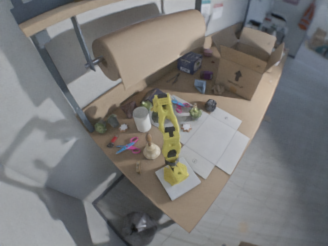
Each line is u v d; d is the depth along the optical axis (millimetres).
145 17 695
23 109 470
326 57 3443
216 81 980
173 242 1123
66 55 513
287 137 1717
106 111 840
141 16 673
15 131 475
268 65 736
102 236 862
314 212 1111
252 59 657
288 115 1952
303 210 1149
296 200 1227
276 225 1114
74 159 853
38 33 213
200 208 551
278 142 1681
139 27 471
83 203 1094
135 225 911
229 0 1187
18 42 341
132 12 621
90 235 740
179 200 575
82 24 487
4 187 396
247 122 802
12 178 482
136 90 946
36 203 529
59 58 496
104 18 541
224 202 1317
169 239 1140
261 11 2203
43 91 511
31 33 197
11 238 273
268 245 1014
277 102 2121
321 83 2529
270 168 1485
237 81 870
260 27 1425
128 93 904
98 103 762
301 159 1508
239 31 1767
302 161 1490
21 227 342
